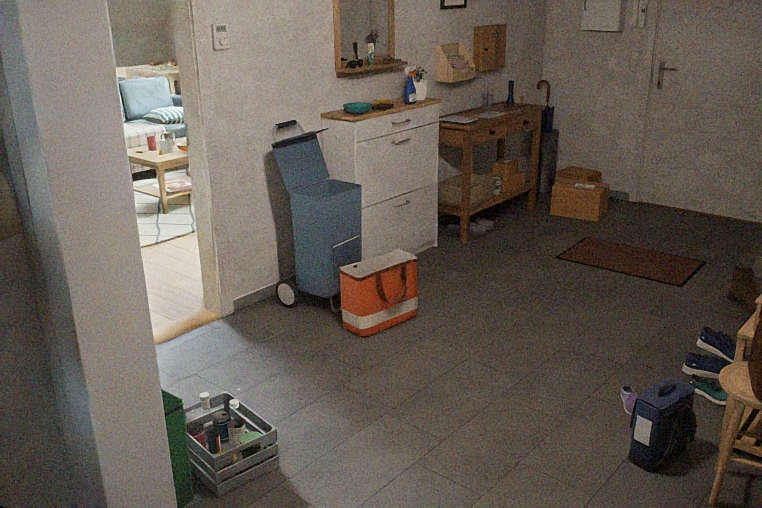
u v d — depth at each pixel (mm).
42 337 1852
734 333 3703
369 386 3277
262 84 3840
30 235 1730
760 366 2285
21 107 1570
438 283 4356
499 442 2871
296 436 2929
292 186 3870
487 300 4119
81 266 1692
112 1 8429
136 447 1927
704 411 3051
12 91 1577
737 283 4002
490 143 5679
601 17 5493
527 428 2956
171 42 9246
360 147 4137
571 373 3356
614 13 5422
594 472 2690
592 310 3977
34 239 1721
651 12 5339
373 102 4440
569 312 3958
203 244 3881
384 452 2822
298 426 2993
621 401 3132
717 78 5187
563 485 2625
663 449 2667
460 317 3920
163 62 9352
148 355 1890
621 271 4471
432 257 4756
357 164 4150
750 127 5136
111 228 1729
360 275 3830
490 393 3207
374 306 3689
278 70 3901
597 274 4448
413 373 3377
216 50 3576
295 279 4344
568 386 3251
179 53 3569
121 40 8855
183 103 3663
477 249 4883
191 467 2714
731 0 4990
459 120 4812
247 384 3309
